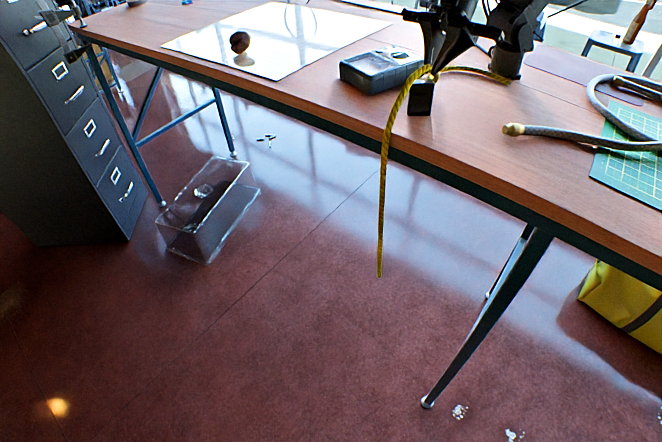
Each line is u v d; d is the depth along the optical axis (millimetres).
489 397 1204
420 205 1892
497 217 1815
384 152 533
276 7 1002
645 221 383
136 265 1672
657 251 351
